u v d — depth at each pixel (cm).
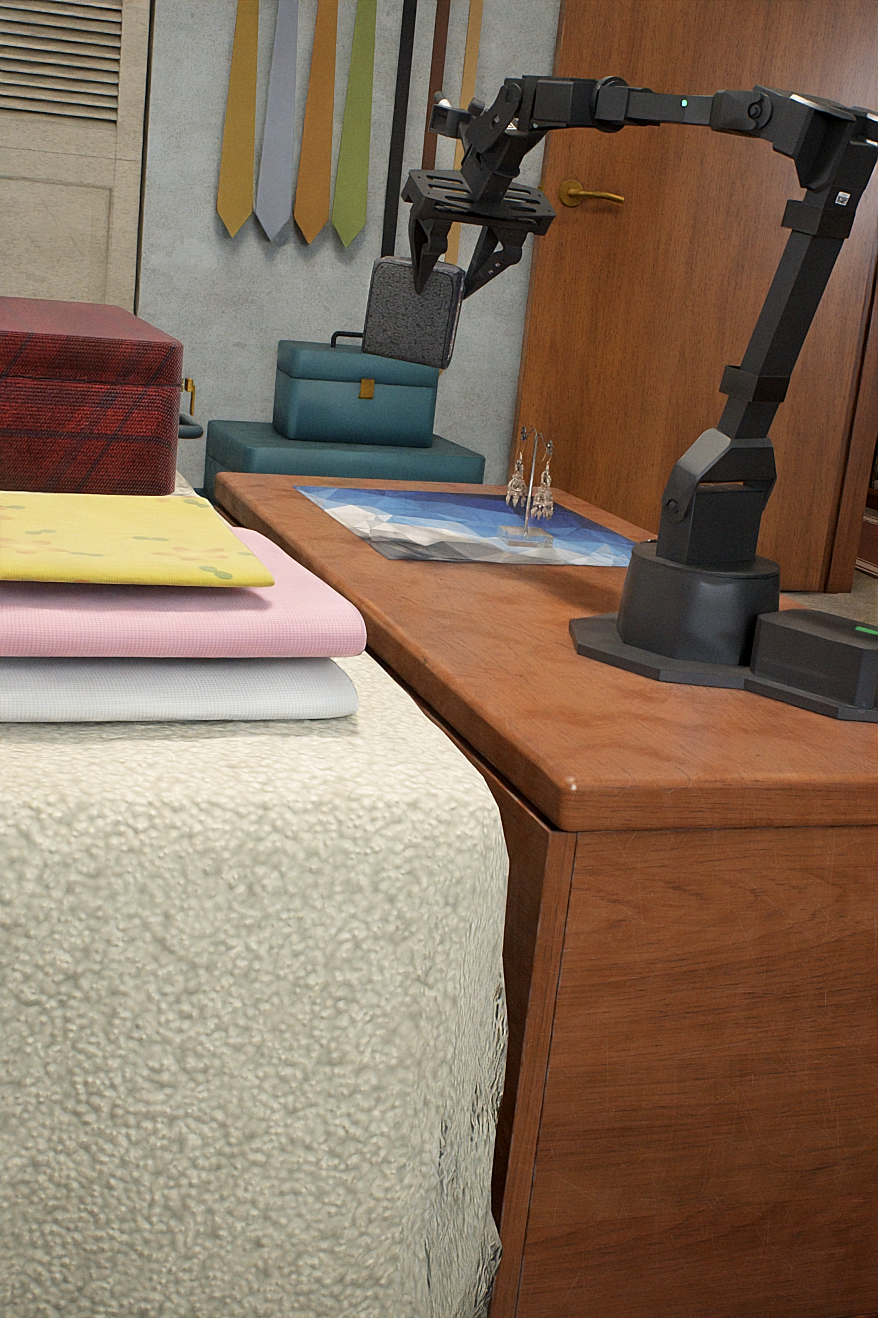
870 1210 125.0
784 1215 122.6
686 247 409.6
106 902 84.4
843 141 122.6
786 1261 123.8
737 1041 117.0
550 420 410.8
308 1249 91.7
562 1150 114.8
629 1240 118.7
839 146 122.8
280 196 379.9
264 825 87.1
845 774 112.7
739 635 134.2
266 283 392.6
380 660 144.5
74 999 85.3
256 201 378.6
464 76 390.1
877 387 441.2
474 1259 97.6
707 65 398.8
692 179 405.3
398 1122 92.2
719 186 408.0
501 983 95.1
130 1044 86.7
